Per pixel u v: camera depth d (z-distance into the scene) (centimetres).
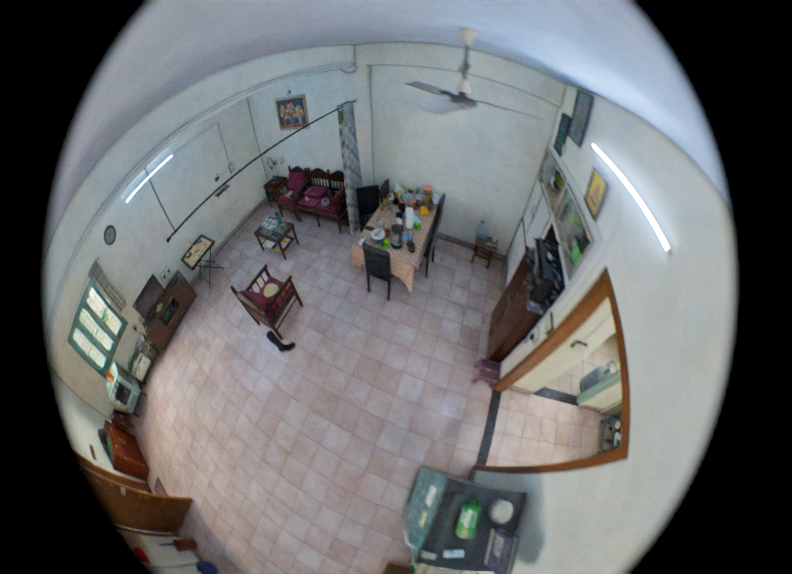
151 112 52.6
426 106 80.1
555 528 49.3
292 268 375.8
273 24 44.3
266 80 134.7
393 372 276.1
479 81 207.6
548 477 82.3
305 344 295.8
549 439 206.7
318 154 389.5
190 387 236.5
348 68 243.3
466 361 282.2
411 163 337.8
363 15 61.7
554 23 22.7
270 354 284.1
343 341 300.2
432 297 341.7
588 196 119.4
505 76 180.7
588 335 138.6
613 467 38.8
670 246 35.6
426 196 344.9
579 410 220.0
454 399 253.9
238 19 25.0
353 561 135.4
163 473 135.0
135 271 203.0
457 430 231.3
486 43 106.5
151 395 206.4
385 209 344.1
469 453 213.6
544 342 160.4
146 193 193.2
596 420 202.9
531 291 179.4
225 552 99.3
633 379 49.8
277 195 450.9
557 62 68.2
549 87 160.4
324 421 237.8
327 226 439.3
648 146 42.3
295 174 429.2
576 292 127.1
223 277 365.3
